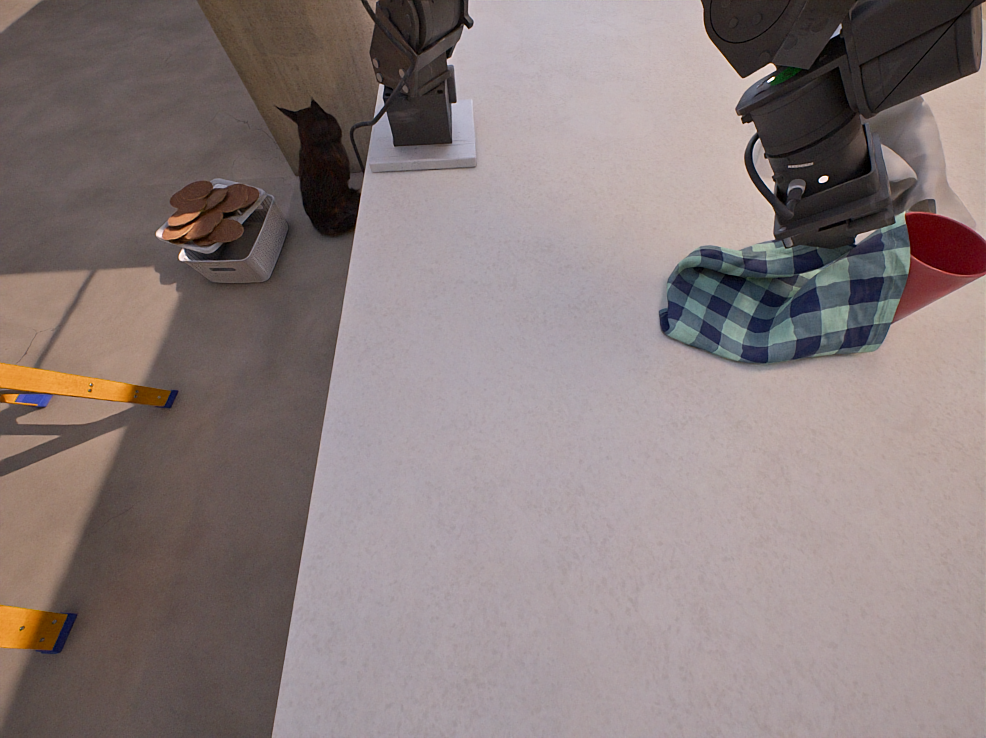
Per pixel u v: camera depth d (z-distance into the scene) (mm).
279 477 1084
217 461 1110
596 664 258
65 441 1149
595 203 484
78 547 1005
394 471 324
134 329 1347
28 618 840
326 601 279
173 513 1042
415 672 258
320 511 310
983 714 242
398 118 491
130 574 972
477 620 272
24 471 1107
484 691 252
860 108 240
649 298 409
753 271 391
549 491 314
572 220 470
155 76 2235
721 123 564
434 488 317
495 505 309
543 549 293
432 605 277
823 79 245
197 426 1164
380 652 264
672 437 334
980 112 565
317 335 1319
